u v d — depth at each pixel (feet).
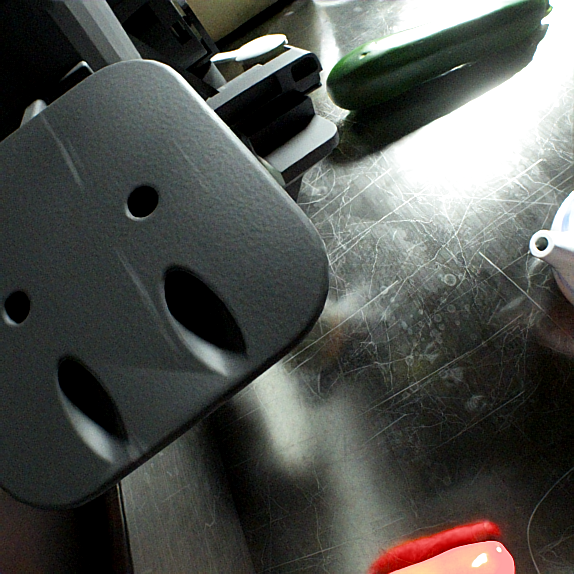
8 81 0.191
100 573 0.450
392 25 1.034
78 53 0.211
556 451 0.482
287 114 0.392
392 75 0.791
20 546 0.388
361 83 0.809
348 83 0.819
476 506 0.501
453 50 0.755
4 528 0.384
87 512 0.483
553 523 0.451
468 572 0.416
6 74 0.188
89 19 0.214
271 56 1.139
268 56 1.113
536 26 0.745
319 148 0.381
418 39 0.754
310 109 0.405
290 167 0.376
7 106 0.199
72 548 0.436
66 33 0.201
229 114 0.392
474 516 0.497
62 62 0.205
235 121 0.392
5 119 0.202
